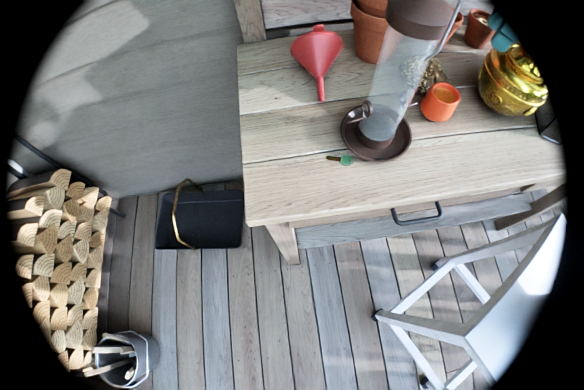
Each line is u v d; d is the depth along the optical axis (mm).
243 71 579
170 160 1204
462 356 1028
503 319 427
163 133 1018
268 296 1219
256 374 1084
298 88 543
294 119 511
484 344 414
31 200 811
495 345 410
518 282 450
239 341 1147
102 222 1213
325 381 1075
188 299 1240
